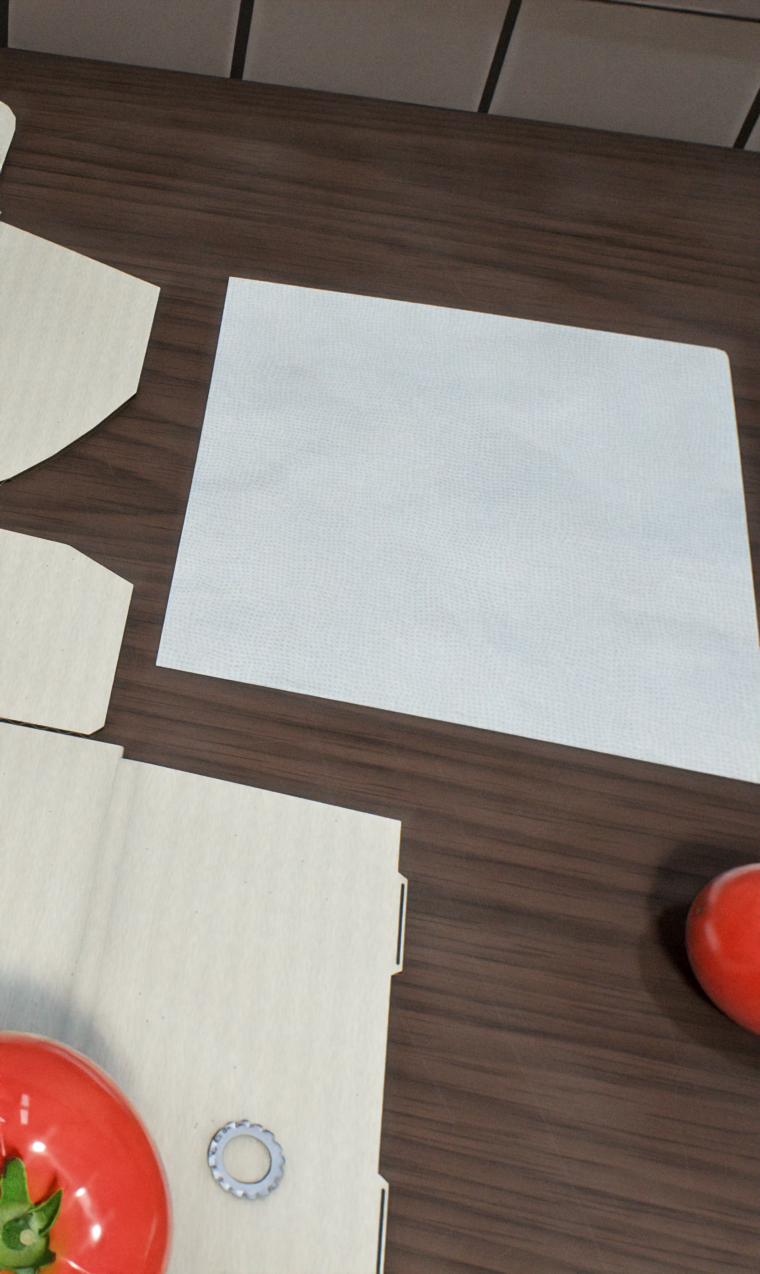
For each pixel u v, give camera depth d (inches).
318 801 18.98
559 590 21.00
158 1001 17.25
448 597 20.91
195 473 22.24
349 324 24.21
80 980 17.40
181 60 28.56
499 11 26.47
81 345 23.73
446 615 20.72
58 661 20.08
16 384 23.19
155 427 22.84
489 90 27.71
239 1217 15.83
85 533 21.57
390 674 20.12
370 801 18.99
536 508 21.90
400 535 21.57
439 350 23.87
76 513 21.79
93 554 21.34
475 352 23.85
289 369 23.57
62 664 20.05
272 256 25.23
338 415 22.99
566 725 19.66
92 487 22.10
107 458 22.45
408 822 18.81
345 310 24.40
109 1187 13.52
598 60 26.75
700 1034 17.20
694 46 26.18
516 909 18.12
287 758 19.35
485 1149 16.40
